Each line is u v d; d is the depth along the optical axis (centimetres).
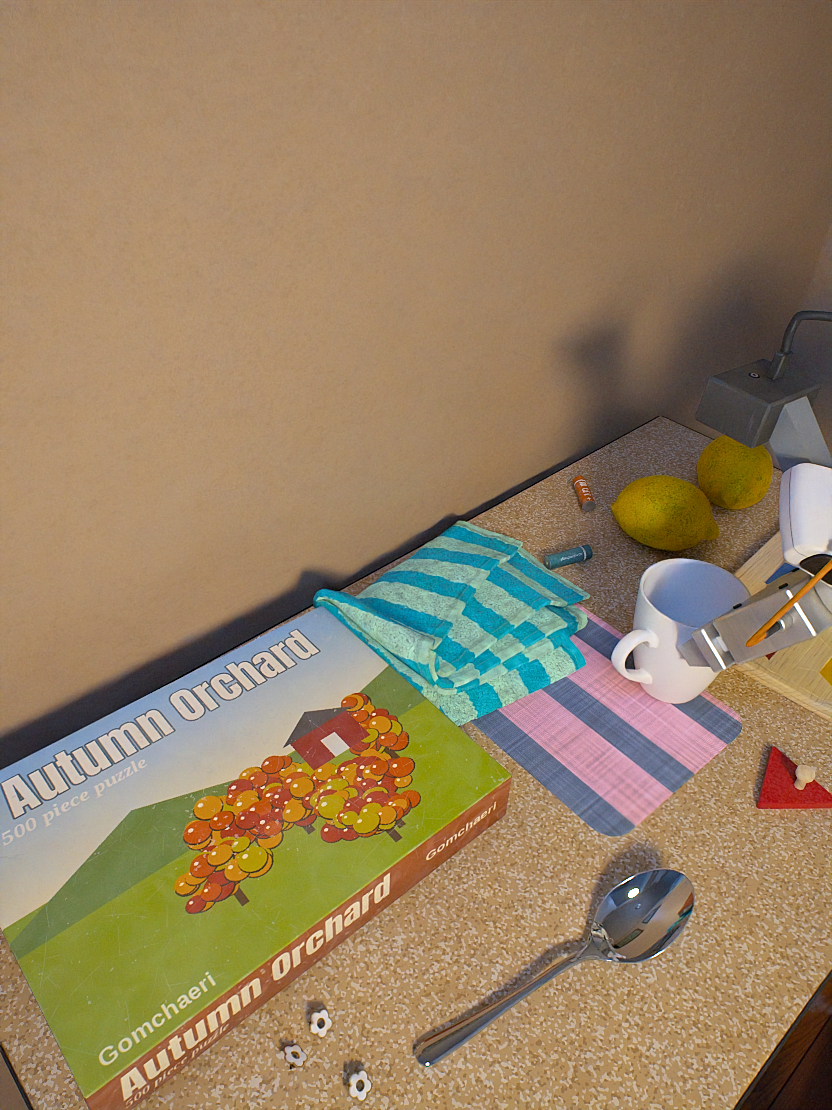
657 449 102.7
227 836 54.1
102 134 49.6
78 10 45.9
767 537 89.7
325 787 57.2
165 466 63.6
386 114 62.1
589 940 54.7
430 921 55.9
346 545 82.7
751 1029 51.6
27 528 58.3
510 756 66.4
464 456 88.9
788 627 54.4
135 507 63.6
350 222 64.5
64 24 45.8
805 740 68.7
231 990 47.2
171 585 69.7
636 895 56.6
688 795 64.2
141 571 66.9
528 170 75.0
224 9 50.9
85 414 57.2
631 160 84.2
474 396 85.2
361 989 52.5
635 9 74.6
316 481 75.5
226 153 55.2
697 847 60.9
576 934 55.6
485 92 67.5
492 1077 49.0
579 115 76.1
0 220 48.1
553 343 90.1
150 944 48.7
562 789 64.1
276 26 53.6
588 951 53.9
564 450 102.3
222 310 60.5
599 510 92.5
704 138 90.9
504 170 73.0
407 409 79.2
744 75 90.4
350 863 52.9
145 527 65.1
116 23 47.4
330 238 63.9
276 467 71.4
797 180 109.4
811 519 50.4
